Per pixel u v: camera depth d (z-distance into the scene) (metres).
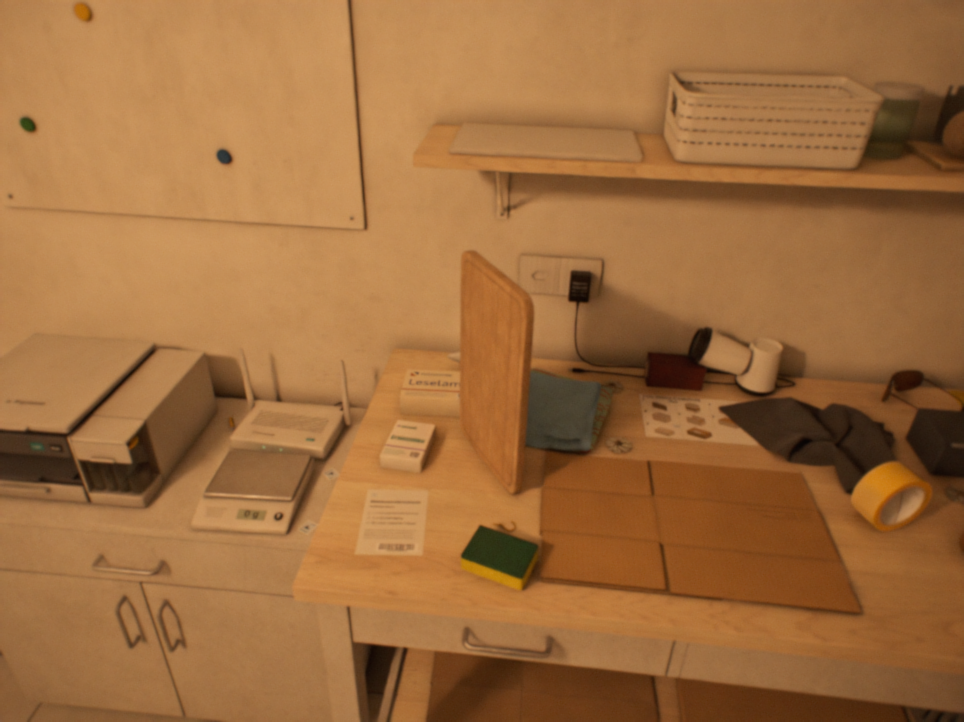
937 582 1.058
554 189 1.398
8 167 1.491
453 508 1.167
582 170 1.154
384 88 1.332
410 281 1.541
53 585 1.489
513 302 1.022
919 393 1.495
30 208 1.549
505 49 1.273
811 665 1.041
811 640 0.965
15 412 1.356
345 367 1.682
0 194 1.526
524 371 1.050
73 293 1.654
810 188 1.345
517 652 1.044
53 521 1.379
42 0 1.308
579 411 1.354
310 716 1.649
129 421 1.371
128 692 1.674
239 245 1.540
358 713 1.229
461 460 1.274
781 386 1.502
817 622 0.991
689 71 1.260
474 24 1.257
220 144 1.413
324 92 1.336
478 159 1.163
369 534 1.113
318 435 1.562
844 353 1.520
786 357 1.540
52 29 1.333
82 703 1.720
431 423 1.368
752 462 1.287
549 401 1.383
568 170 1.157
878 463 1.284
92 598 1.499
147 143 1.429
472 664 1.679
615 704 1.601
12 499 1.425
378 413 1.393
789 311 1.482
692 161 1.144
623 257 1.458
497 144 1.201
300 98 1.347
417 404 1.376
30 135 1.448
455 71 1.302
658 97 1.288
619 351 1.577
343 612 1.089
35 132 1.443
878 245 1.389
